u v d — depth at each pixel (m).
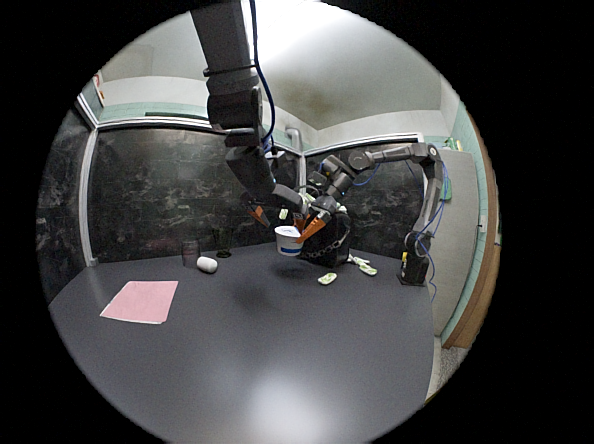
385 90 0.697
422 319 0.133
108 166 0.277
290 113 1.699
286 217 0.614
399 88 0.542
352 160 0.316
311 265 0.485
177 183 0.487
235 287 0.333
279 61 0.717
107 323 0.106
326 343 0.161
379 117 1.200
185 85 0.810
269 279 0.384
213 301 0.267
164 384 0.068
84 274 0.188
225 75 0.071
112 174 0.299
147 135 0.356
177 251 0.525
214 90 0.084
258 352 0.153
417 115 0.711
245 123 0.128
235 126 0.133
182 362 0.112
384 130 1.216
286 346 0.164
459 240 0.395
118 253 0.357
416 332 0.114
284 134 1.704
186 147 0.476
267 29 0.304
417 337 0.103
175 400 0.054
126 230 0.377
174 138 0.434
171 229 0.500
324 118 1.705
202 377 0.099
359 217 0.641
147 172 0.399
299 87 1.105
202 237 0.589
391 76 0.449
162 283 0.297
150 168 0.403
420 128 0.763
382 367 0.088
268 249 0.686
